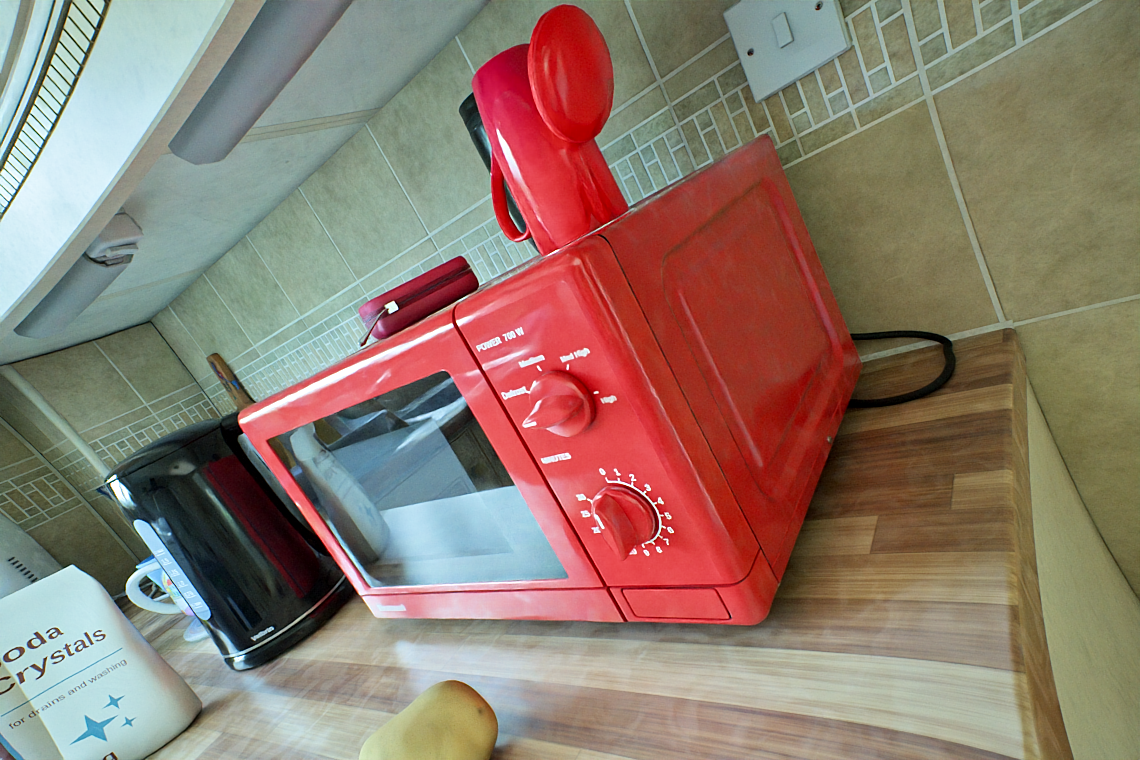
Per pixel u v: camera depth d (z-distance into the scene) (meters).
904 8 0.540
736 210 0.496
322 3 0.428
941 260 0.605
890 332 0.650
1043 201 0.553
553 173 0.464
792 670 0.357
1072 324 0.584
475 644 0.542
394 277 1.004
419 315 0.553
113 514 1.477
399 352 0.422
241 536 0.711
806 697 0.337
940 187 0.579
